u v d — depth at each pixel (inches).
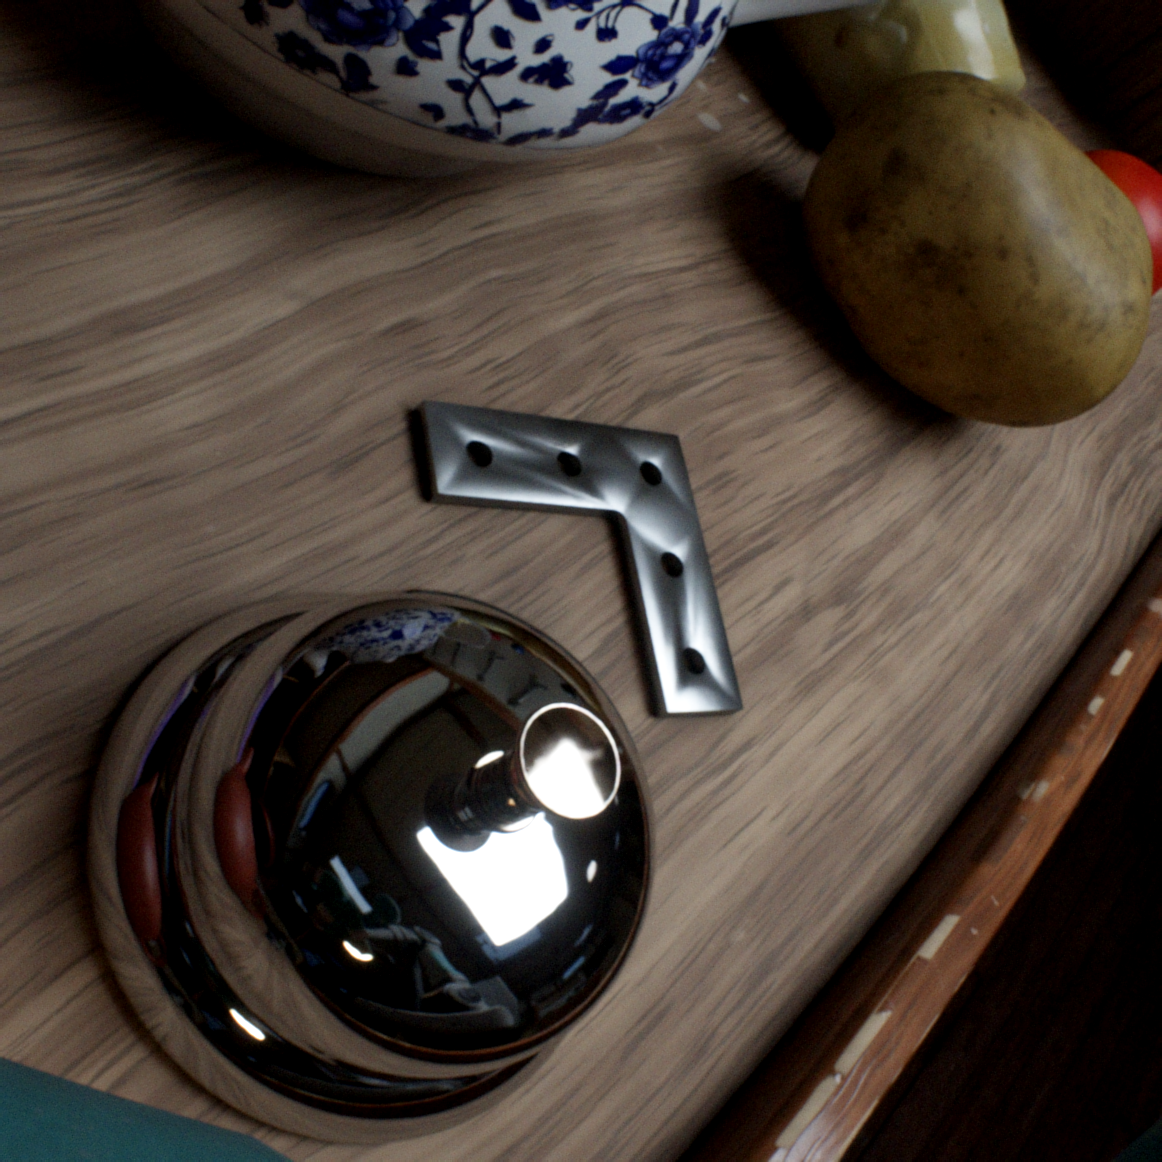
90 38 8.34
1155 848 73.28
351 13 6.98
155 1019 5.83
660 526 9.36
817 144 13.52
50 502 6.87
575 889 5.85
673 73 8.43
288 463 7.91
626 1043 7.58
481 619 6.36
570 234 10.41
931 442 12.29
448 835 5.55
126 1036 5.93
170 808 5.99
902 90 10.65
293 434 8.02
